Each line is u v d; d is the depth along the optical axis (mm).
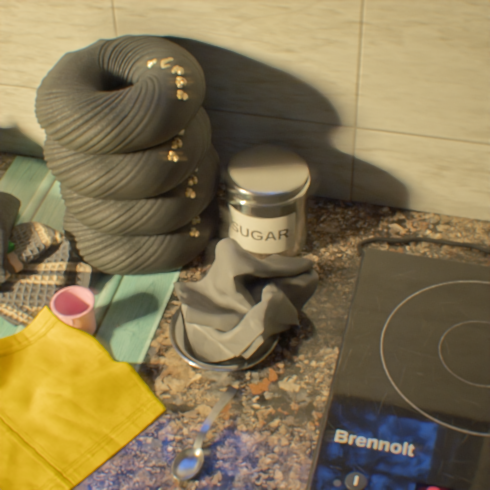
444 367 981
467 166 1182
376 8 1076
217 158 1188
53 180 1336
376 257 1104
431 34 1078
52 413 1030
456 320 1027
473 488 874
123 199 1099
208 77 1204
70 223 1195
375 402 953
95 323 1120
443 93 1124
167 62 1092
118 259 1156
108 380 1050
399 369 982
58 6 1195
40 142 1358
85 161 1081
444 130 1157
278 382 1057
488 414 934
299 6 1102
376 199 1257
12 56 1269
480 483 878
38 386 1065
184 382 1064
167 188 1091
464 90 1113
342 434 927
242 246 1185
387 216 1247
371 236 1221
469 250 1192
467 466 892
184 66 1089
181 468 980
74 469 984
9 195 1258
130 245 1155
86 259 1177
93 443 1007
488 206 1213
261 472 973
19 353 1101
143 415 1030
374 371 982
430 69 1108
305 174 1141
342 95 1166
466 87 1110
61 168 1095
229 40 1159
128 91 1056
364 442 919
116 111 1037
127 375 1056
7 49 1263
